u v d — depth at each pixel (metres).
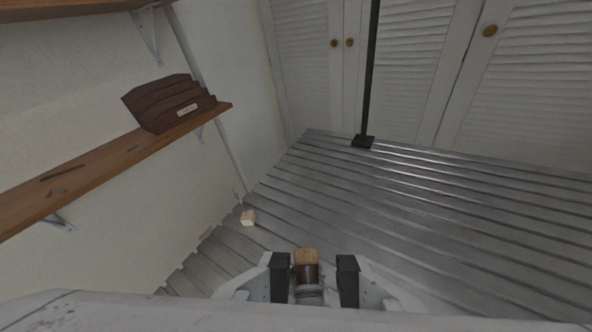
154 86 0.628
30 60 0.451
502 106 0.705
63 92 0.503
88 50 0.523
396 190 0.442
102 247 0.649
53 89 0.488
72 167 0.489
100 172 0.460
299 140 0.673
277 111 1.303
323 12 0.837
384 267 0.324
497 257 0.309
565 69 0.581
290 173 0.559
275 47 1.052
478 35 0.632
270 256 0.099
